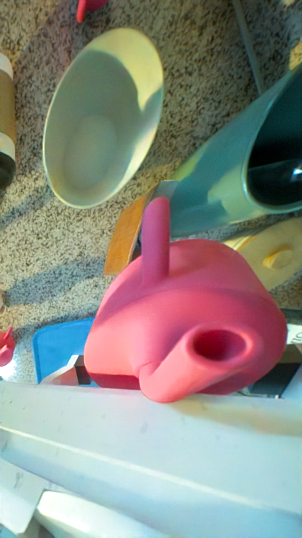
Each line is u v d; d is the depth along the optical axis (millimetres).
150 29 222
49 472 67
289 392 72
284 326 58
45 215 327
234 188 190
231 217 216
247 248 262
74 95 239
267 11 195
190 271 70
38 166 297
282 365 70
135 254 250
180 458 52
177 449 54
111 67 222
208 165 210
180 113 249
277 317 58
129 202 302
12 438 87
